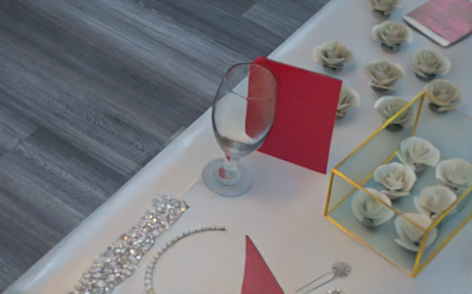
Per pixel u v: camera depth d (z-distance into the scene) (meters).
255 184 1.248
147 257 1.156
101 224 1.183
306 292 1.127
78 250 1.154
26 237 2.112
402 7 1.530
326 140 1.221
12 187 2.214
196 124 1.318
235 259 1.159
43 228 2.132
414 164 1.271
